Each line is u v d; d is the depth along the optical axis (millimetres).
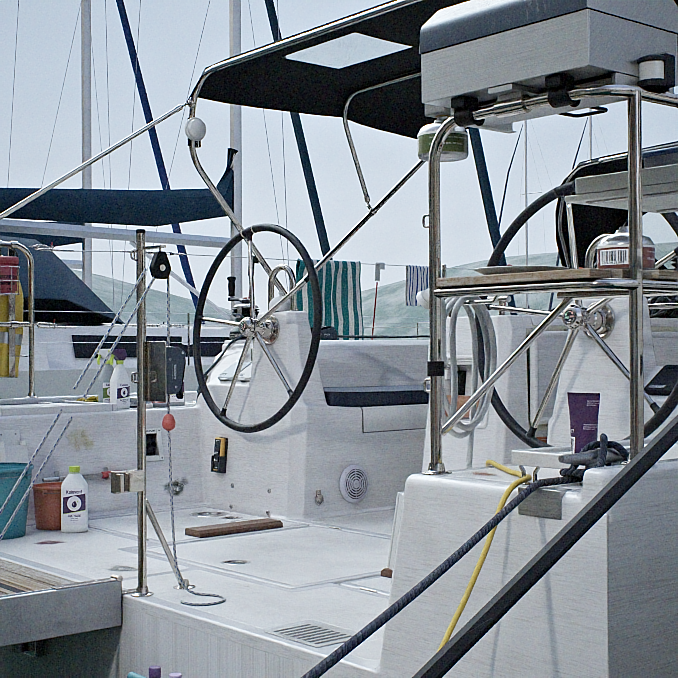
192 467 5148
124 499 4903
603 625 2040
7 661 3834
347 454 4866
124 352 5105
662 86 2169
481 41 2283
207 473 5157
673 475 2157
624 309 3565
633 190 2139
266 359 4905
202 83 5361
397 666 2434
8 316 5217
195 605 3123
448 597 2324
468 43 2309
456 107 2350
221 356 5459
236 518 4713
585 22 2094
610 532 2036
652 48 2214
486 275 2307
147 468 5005
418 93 5839
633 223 2139
